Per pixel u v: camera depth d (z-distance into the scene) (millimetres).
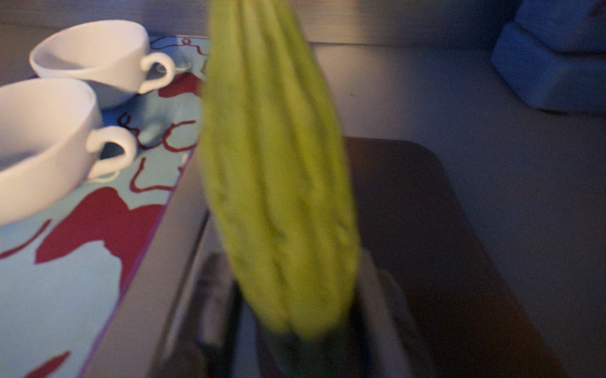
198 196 254
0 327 207
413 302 194
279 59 57
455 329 188
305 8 421
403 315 101
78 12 493
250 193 63
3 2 509
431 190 247
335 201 70
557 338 197
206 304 97
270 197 63
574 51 288
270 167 60
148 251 223
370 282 104
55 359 192
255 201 64
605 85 290
